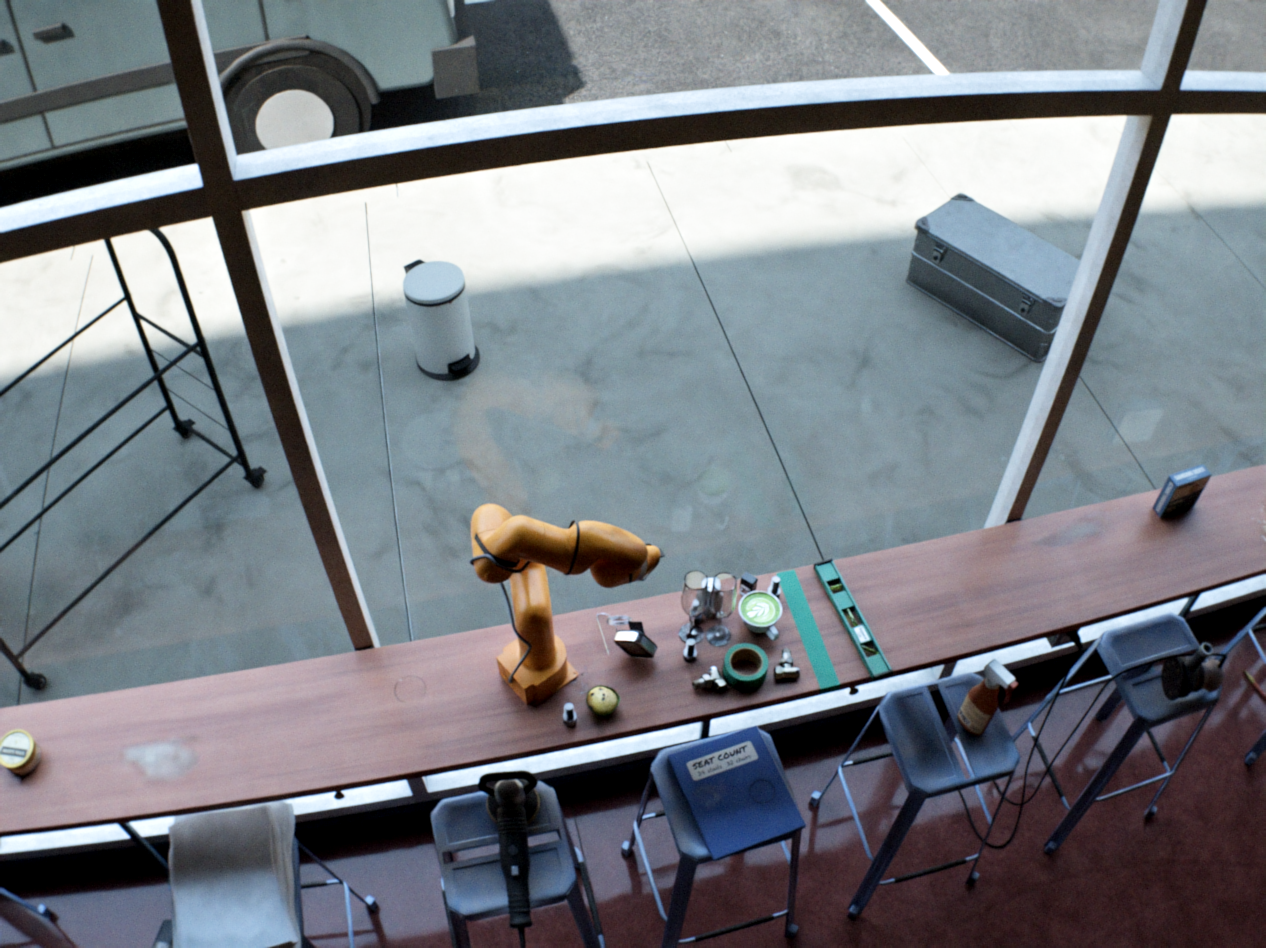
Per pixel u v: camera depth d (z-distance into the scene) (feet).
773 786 8.441
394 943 9.865
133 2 15.068
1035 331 15.302
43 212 4.901
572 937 9.999
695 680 7.884
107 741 7.411
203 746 7.447
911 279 16.627
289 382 6.107
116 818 7.011
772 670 8.050
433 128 5.329
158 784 7.214
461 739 7.602
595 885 10.371
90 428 10.744
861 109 5.670
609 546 6.838
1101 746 11.427
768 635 8.170
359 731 7.607
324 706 7.729
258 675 7.875
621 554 6.888
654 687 7.935
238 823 7.762
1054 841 10.498
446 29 17.134
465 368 15.140
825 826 10.837
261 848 7.633
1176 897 10.181
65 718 7.510
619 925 10.096
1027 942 9.941
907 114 5.762
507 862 7.746
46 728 7.438
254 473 13.506
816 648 8.183
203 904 7.257
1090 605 8.468
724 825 8.212
